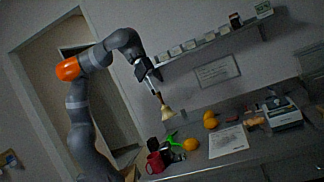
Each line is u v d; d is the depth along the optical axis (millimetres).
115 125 4342
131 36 1068
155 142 1390
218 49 1576
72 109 1247
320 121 1010
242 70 1566
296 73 1471
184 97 1738
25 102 2235
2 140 1955
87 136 1266
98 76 4169
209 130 1472
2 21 2060
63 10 1838
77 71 1177
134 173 1423
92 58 1151
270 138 1069
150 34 1687
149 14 1650
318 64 1419
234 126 1363
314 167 930
